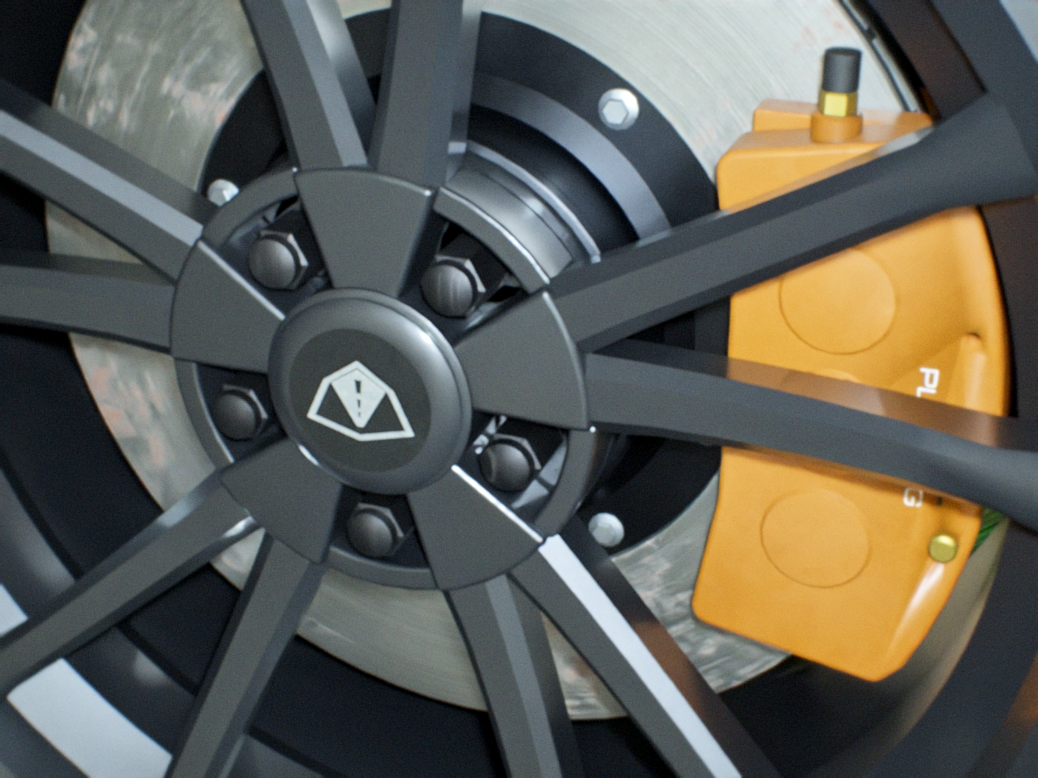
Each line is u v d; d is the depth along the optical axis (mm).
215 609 787
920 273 522
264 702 759
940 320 526
